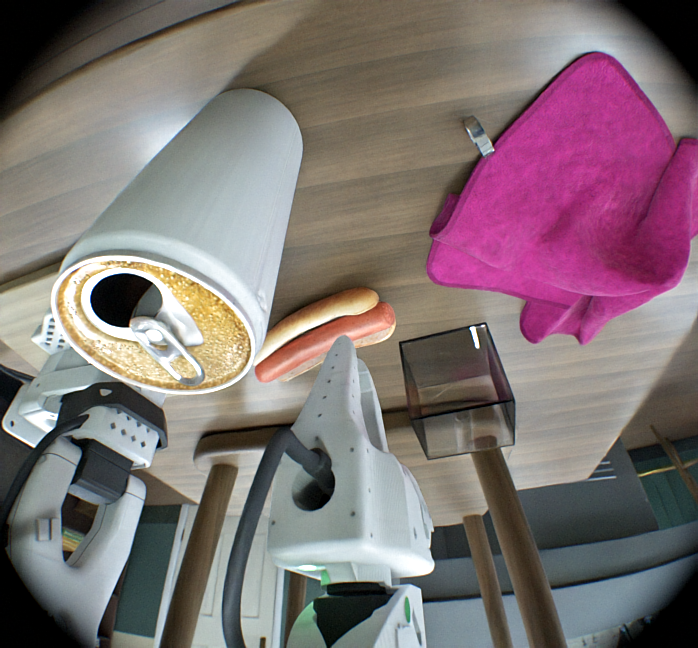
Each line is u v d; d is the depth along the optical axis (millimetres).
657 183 209
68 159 195
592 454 518
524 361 344
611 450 1363
